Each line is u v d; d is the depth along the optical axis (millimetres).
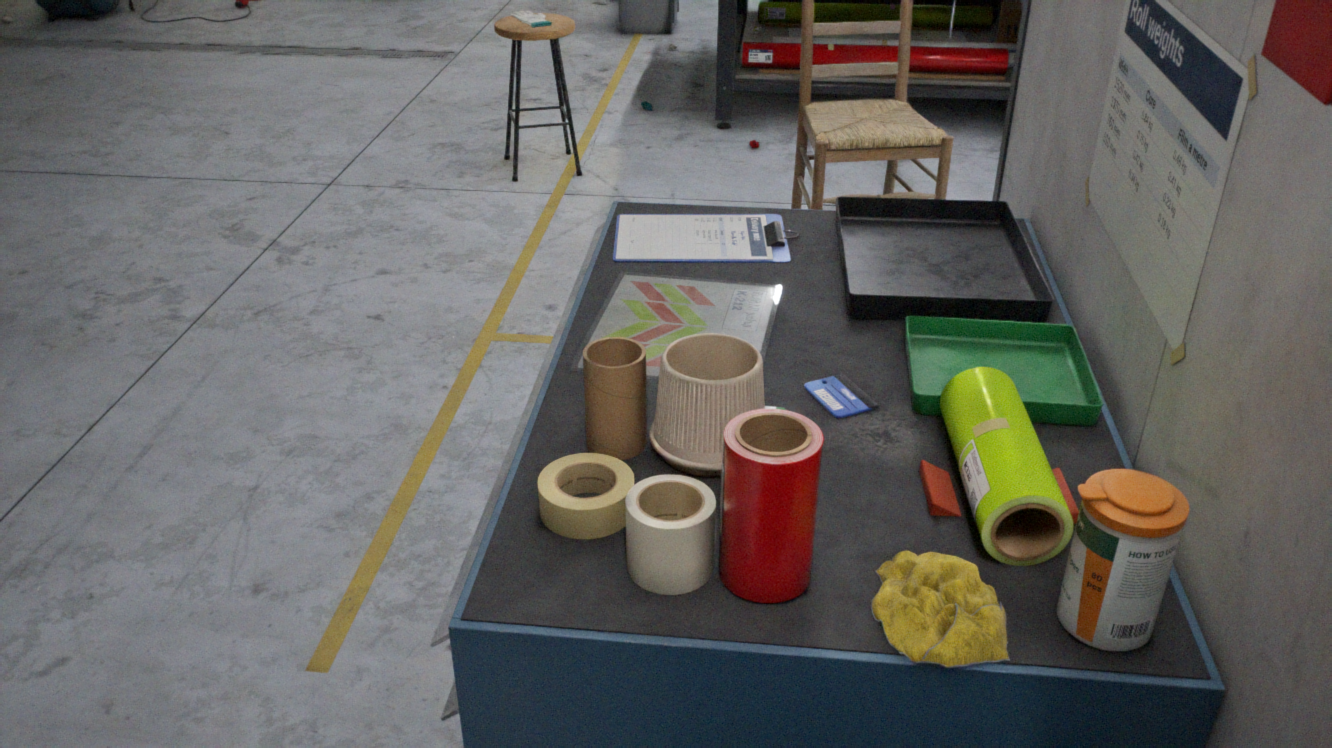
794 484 1252
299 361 3516
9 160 5046
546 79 6094
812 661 1275
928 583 1330
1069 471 1567
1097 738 1285
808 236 2249
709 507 1335
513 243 4270
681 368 1609
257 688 2358
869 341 1883
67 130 5394
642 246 2200
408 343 3612
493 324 3719
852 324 1934
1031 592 1356
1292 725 1081
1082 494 1213
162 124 5467
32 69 6278
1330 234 1061
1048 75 2249
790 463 1235
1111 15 1830
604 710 1353
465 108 5668
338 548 2744
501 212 4527
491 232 4358
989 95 5177
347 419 3234
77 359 3530
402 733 2254
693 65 6318
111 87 5986
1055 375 1780
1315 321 1081
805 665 1279
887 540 1440
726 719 1337
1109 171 1787
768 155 5080
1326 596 1030
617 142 5232
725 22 5125
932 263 2132
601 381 1529
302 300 3871
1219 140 1342
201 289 3944
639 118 5529
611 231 2272
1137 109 1663
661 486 1381
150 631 2502
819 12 6048
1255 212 1232
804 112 4119
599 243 2230
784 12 6066
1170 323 1473
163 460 3062
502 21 4650
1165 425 1473
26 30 7013
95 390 3372
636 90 5921
